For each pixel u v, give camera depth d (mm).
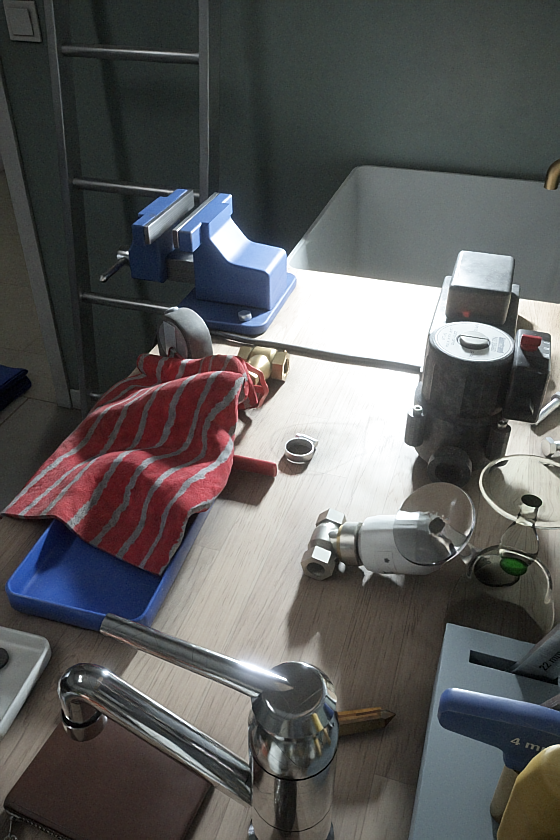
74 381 2252
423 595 588
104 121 1723
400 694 516
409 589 593
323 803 378
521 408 620
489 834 372
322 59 1495
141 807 440
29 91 1738
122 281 1975
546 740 324
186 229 890
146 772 456
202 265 942
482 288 841
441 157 1533
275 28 1488
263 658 541
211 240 920
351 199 1527
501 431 647
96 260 1962
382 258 1651
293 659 540
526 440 752
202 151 1486
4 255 3266
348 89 1513
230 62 1555
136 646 357
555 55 1364
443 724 342
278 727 335
